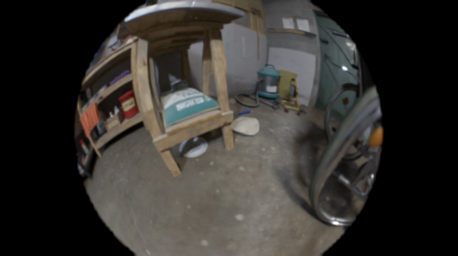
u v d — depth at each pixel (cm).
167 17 10.9
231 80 142.3
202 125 41.8
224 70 41.1
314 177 21.3
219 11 15.7
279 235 19.4
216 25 27.8
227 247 17.8
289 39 93.6
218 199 36.3
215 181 43.5
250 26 99.6
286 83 130.6
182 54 67.8
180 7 7.7
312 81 99.6
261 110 102.6
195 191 38.7
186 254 11.8
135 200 26.0
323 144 58.7
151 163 48.2
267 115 93.9
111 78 38.3
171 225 22.9
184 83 63.2
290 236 17.0
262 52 142.0
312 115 101.4
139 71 20.8
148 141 64.0
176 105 36.2
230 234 23.2
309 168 44.3
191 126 38.8
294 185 38.2
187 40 49.4
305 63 96.1
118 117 50.4
